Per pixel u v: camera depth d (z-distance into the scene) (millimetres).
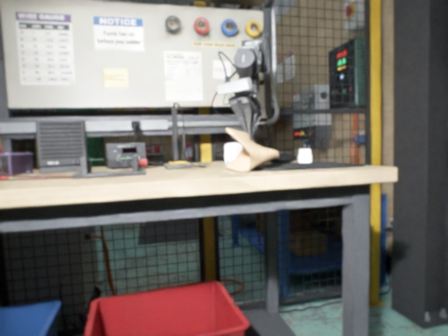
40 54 1203
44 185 626
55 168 1008
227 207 730
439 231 1655
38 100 1212
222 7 6372
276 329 1334
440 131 1613
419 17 1476
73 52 1229
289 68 3377
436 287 1676
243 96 847
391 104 1981
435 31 1565
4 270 1370
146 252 2891
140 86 1296
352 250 815
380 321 1630
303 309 1774
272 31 1429
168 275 2345
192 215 712
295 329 1592
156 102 1315
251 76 869
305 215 2640
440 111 1604
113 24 1256
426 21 1440
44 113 1358
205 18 1299
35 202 586
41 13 1194
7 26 1171
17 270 1494
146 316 1213
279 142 3749
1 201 572
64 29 1216
